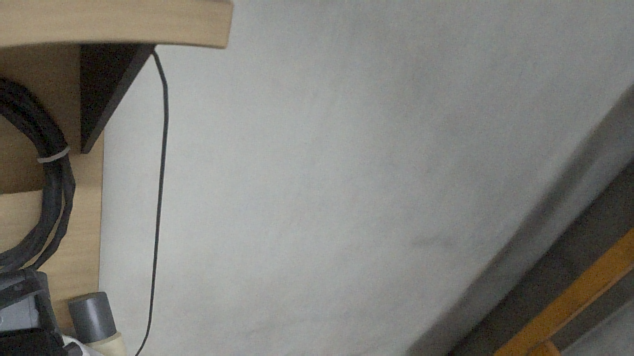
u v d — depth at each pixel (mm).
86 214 402
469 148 364
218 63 292
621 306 404
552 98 276
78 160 348
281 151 377
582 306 376
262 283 570
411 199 447
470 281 674
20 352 210
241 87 313
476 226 510
